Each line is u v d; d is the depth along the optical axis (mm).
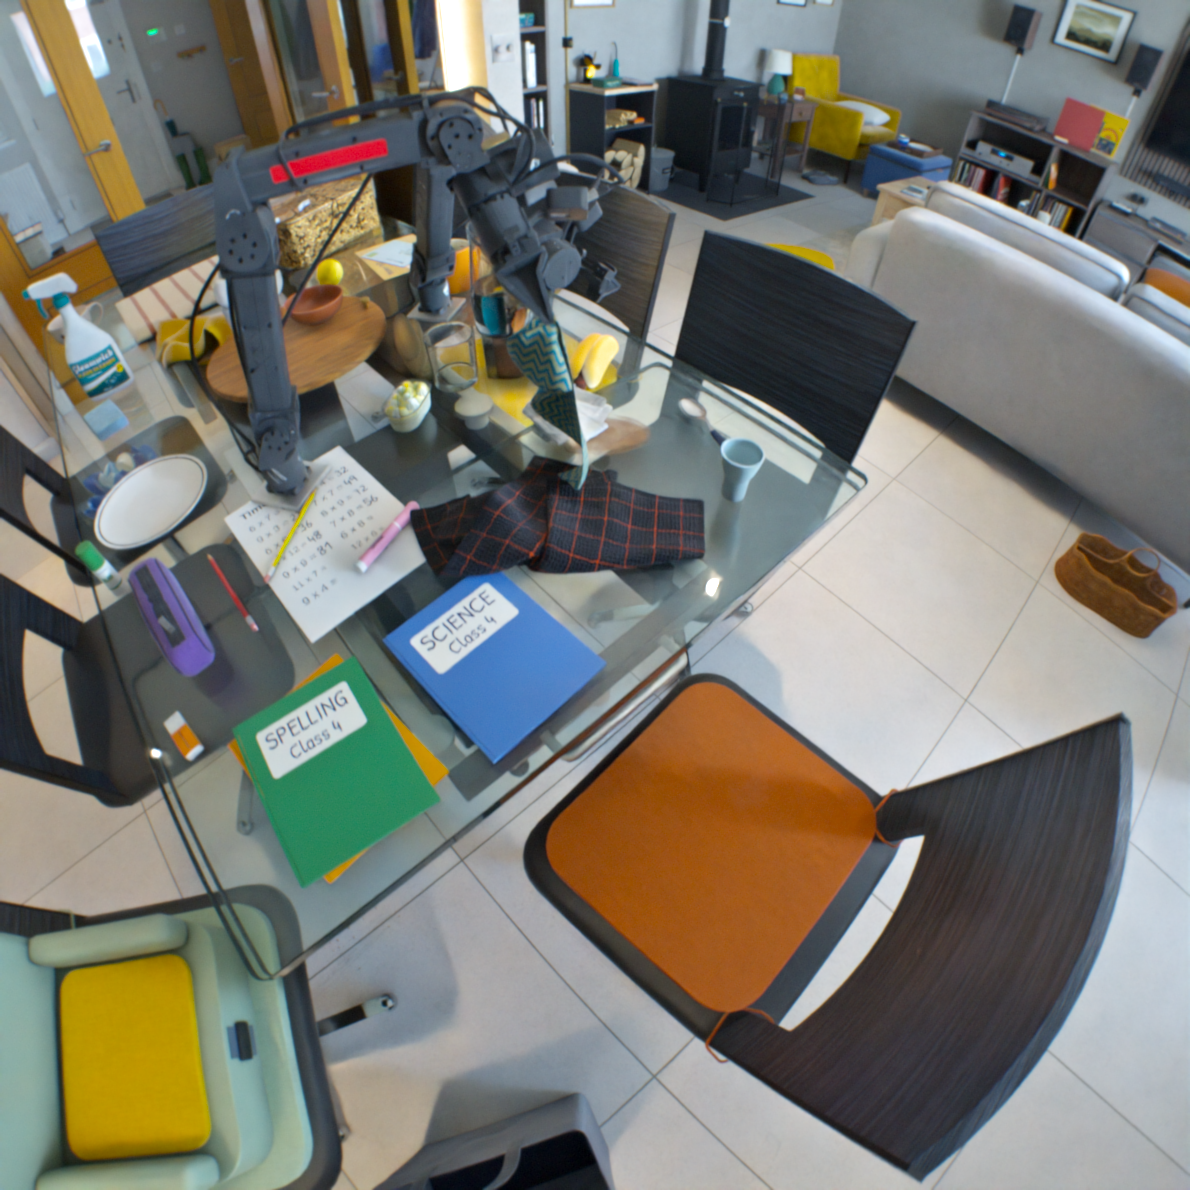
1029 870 486
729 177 3562
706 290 1140
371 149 497
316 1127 574
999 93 3310
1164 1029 930
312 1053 636
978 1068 336
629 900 751
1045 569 1731
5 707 712
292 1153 536
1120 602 1549
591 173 3212
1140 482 1545
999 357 1721
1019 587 1684
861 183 3772
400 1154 867
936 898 593
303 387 916
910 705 1451
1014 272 1521
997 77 3240
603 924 752
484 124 699
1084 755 500
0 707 701
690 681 973
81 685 926
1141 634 1583
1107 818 429
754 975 692
